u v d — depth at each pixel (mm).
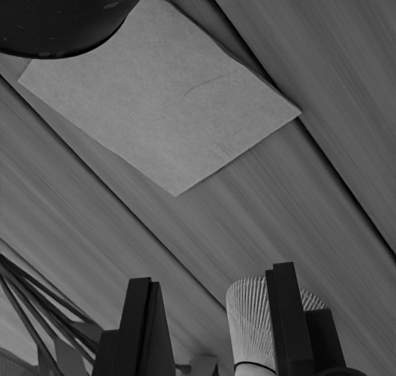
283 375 132
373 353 488
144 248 490
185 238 461
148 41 336
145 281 163
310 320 153
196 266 483
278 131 354
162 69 347
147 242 483
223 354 575
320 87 323
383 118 323
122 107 380
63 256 544
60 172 455
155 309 155
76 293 587
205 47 326
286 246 427
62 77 379
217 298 507
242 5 303
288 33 306
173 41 330
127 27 334
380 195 363
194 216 438
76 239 516
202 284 506
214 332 550
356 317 460
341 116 331
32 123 425
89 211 479
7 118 431
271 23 305
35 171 465
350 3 283
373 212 375
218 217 430
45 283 594
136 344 141
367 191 364
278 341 137
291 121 347
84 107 393
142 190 437
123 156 416
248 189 399
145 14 324
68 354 509
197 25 320
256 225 422
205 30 321
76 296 591
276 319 144
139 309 152
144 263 506
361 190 365
